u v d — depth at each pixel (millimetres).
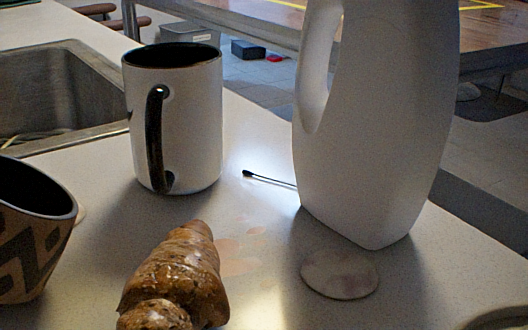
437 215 406
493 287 329
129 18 1759
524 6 1215
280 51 1029
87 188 463
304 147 388
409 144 303
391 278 342
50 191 349
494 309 222
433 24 271
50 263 313
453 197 1695
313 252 370
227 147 526
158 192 400
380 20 282
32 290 316
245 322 313
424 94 287
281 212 417
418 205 351
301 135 388
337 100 335
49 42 959
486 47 831
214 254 322
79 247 386
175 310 272
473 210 1622
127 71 388
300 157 398
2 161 334
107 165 501
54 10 1301
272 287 339
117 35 996
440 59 283
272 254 370
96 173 488
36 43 976
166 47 438
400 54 280
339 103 334
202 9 1239
